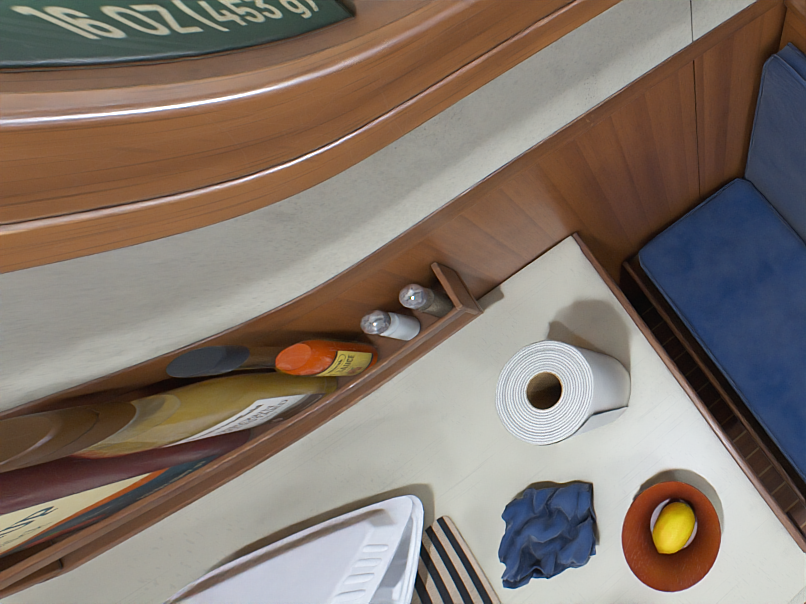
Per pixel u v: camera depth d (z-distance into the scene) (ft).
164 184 0.626
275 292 1.719
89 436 1.661
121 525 2.060
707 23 2.093
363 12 0.734
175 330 1.676
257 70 0.587
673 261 3.674
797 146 2.932
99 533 1.948
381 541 2.118
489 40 0.694
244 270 1.583
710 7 2.017
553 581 2.317
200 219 0.673
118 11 0.659
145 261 1.445
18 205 0.613
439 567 2.330
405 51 0.625
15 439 1.622
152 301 1.556
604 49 1.801
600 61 1.839
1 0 0.644
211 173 0.631
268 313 1.776
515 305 2.723
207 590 2.125
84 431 1.650
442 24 0.628
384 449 2.498
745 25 2.287
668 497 2.396
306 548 2.121
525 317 2.702
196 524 2.451
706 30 2.130
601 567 2.333
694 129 2.828
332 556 2.072
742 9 2.181
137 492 1.958
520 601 2.297
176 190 0.635
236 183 0.652
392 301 2.193
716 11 2.067
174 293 1.558
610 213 2.989
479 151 1.795
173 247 1.435
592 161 2.370
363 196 1.596
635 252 3.907
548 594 2.302
